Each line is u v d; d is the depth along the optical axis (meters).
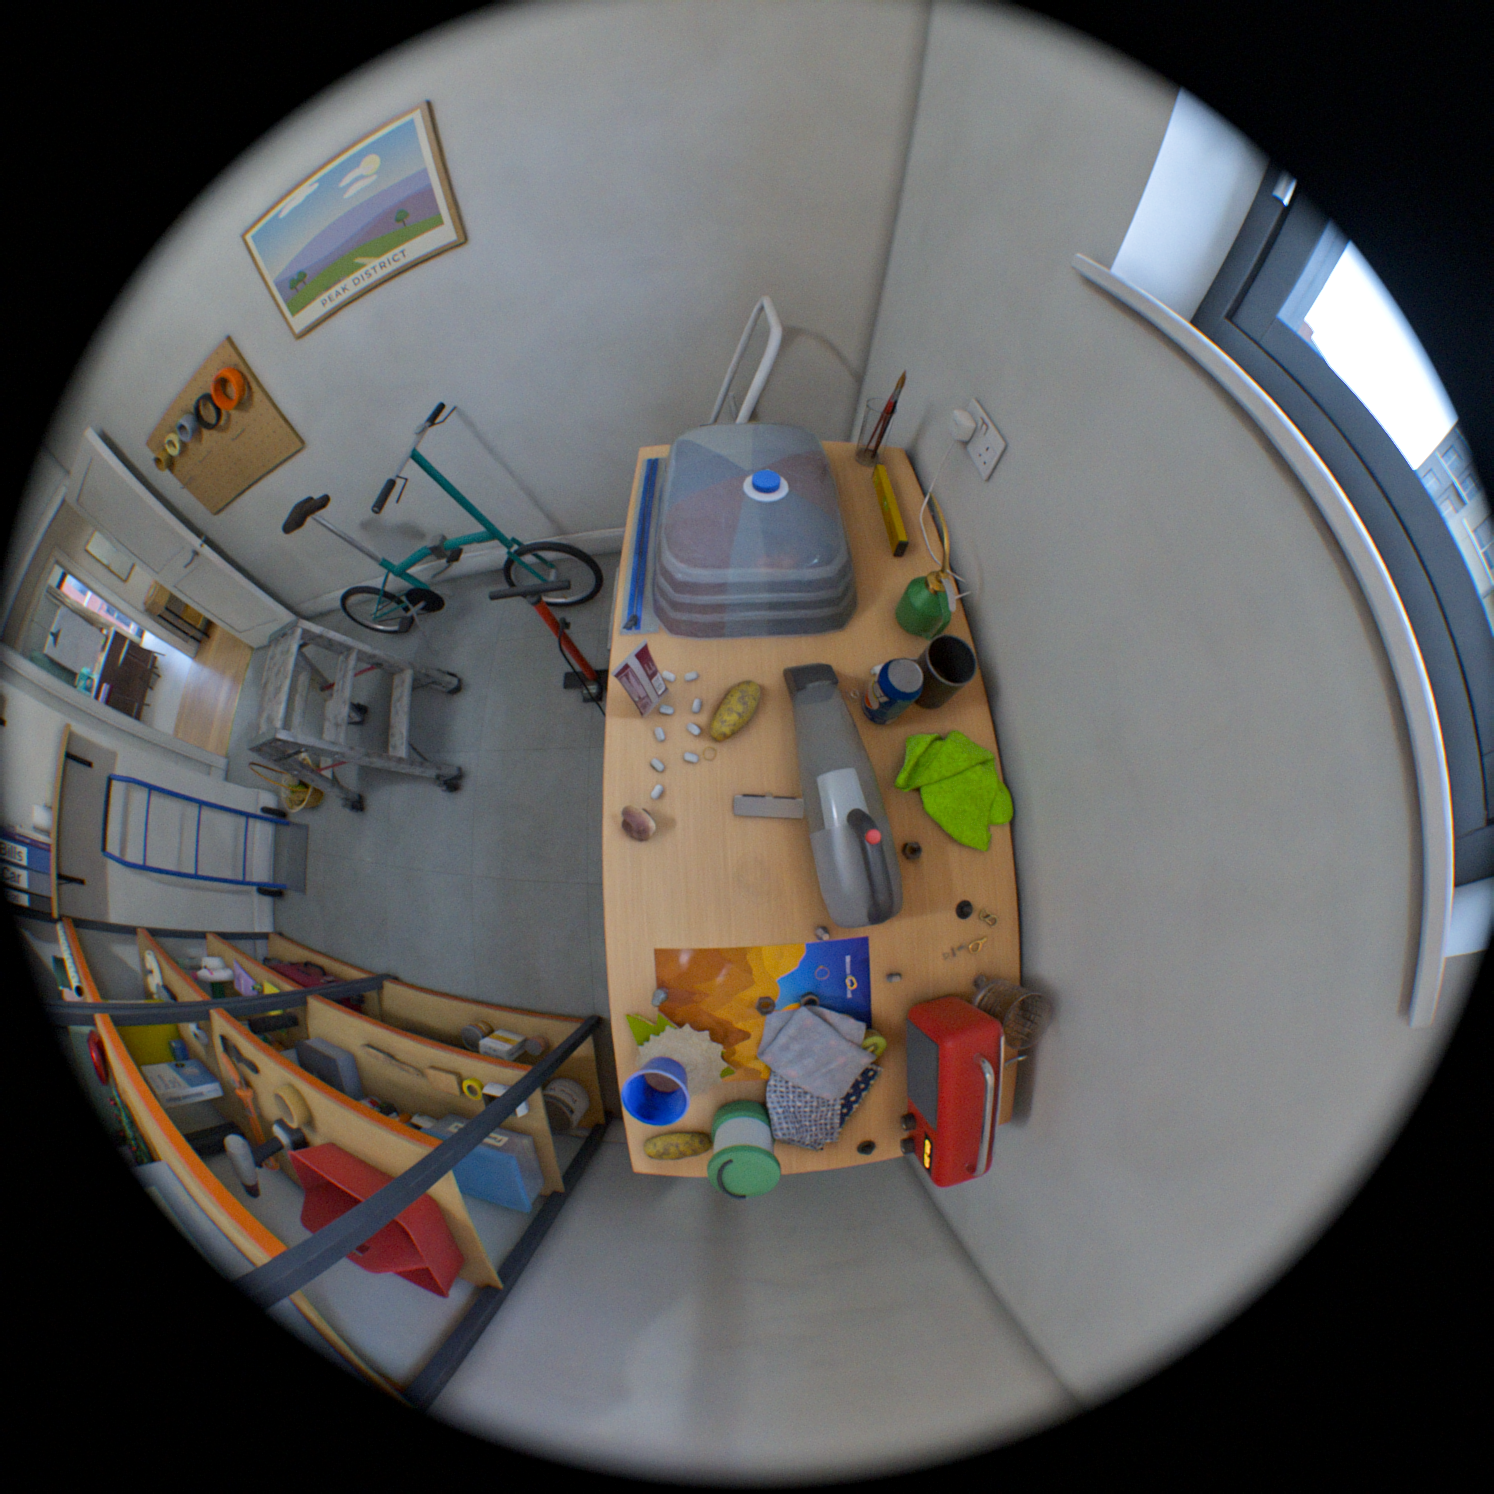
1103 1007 0.346
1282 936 0.138
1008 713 0.628
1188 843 0.273
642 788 0.605
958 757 0.599
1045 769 0.533
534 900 1.361
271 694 0.796
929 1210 0.558
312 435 0.794
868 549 0.747
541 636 1.691
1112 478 0.330
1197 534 0.236
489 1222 0.437
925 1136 0.357
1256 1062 0.110
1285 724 0.166
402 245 0.368
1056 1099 0.369
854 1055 0.446
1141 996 0.291
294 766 0.932
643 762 0.617
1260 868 0.180
